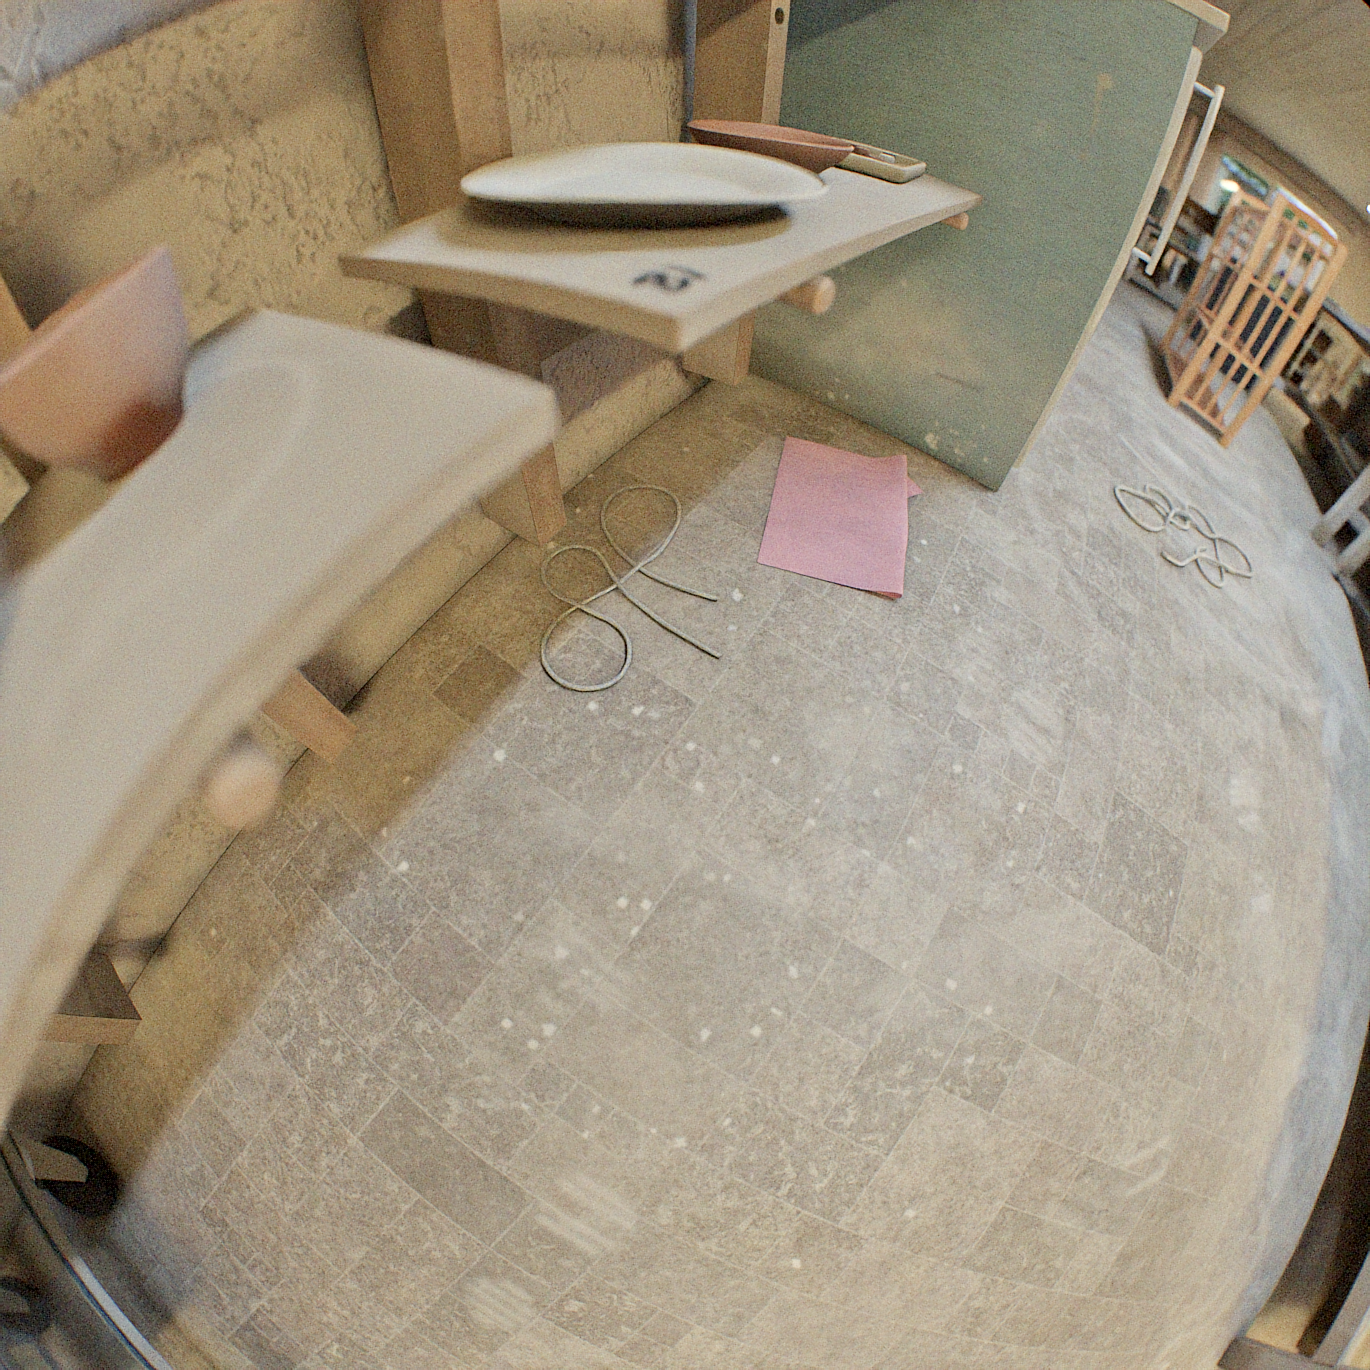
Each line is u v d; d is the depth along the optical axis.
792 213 0.241
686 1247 0.344
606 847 0.539
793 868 0.530
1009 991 0.458
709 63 0.349
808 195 0.192
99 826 0.075
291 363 0.152
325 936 0.479
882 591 0.694
